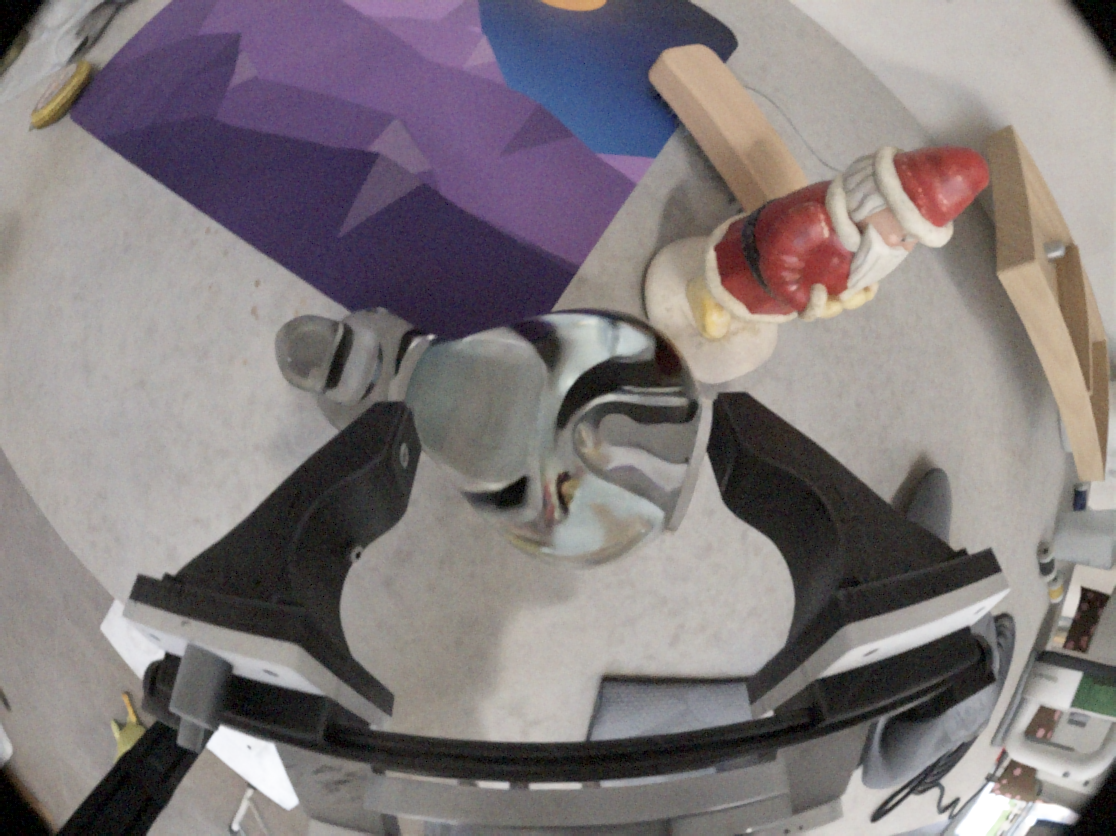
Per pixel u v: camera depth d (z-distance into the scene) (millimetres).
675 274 185
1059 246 198
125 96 133
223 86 151
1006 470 269
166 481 145
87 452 134
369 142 168
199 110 148
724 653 195
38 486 122
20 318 120
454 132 177
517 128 183
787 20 242
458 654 169
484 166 179
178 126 145
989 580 54
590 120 191
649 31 205
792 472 92
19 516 701
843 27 244
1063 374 183
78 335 134
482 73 181
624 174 193
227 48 150
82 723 677
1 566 638
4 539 660
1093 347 240
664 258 188
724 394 116
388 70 171
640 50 202
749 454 99
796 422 209
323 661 61
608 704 173
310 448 162
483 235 177
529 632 176
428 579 169
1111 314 219
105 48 124
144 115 139
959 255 265
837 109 241
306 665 55
